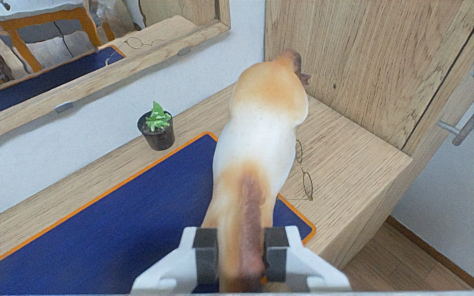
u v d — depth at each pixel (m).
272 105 0.168
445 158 1.022
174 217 0.456
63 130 0.483
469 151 0.944
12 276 0.409
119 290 0.391
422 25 0.396
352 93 0.548
